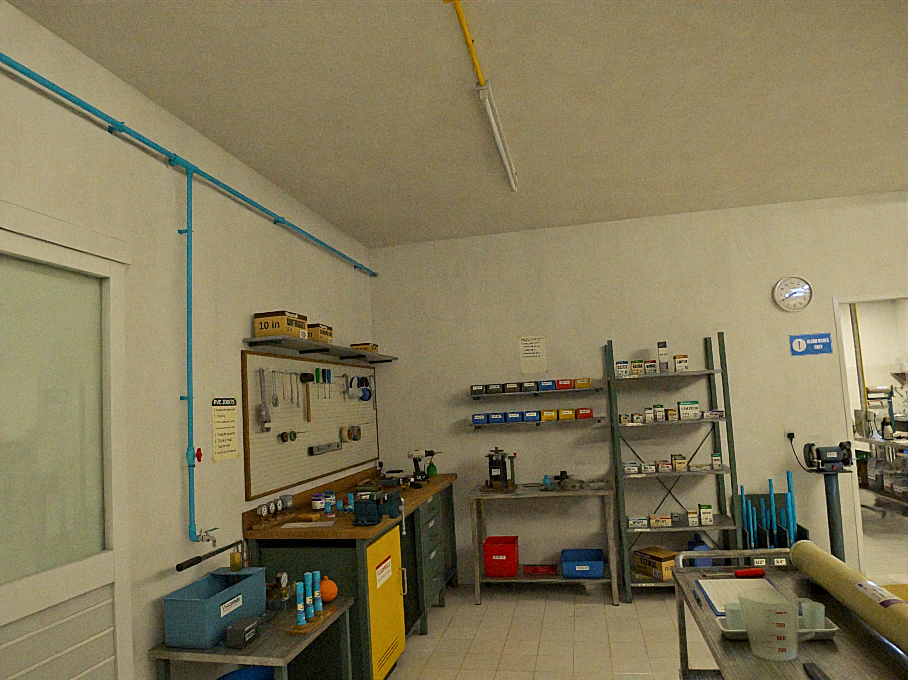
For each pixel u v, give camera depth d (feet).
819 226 14.502
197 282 9.022
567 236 15.817
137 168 7.872
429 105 8.951
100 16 6.388
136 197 7.820
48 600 5.827
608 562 14.967
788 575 6.244
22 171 6.112
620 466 13.712
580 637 11.727
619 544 14.945
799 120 10.058
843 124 10.276
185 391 8.548
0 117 5.881
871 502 22.091
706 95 9.055
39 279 6.247
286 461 11.195
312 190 12.179
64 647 5.999
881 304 33.291
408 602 12.565
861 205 14.326
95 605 6.444
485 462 15.822
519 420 14.999
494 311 16.080
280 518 10.265
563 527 15.268
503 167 11.246
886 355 33.039
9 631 5.417
